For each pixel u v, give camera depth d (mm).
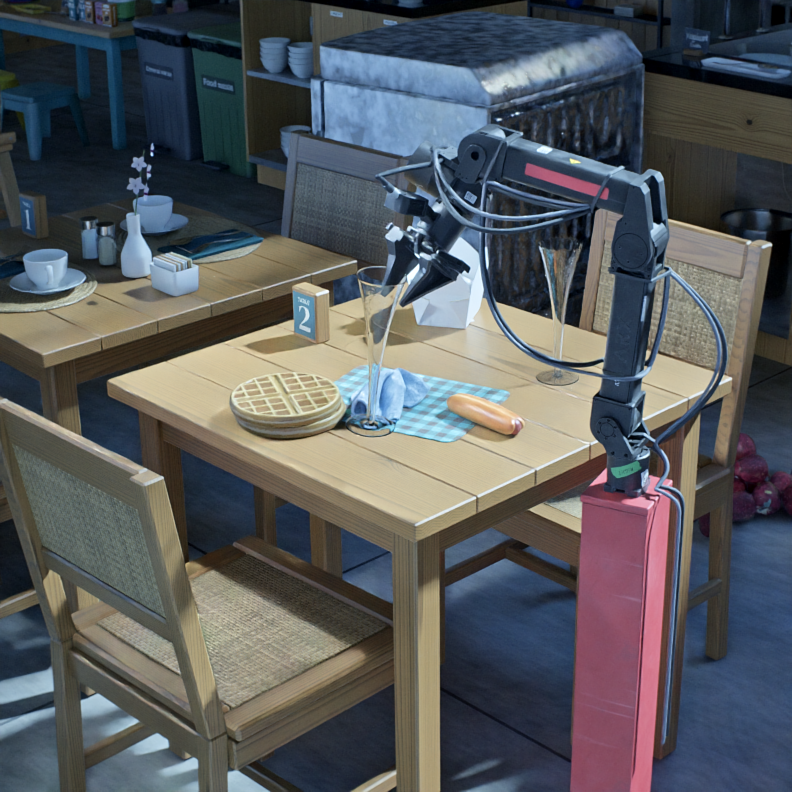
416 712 2370
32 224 3454
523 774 2902
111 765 2938
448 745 2991
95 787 2875
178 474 2750
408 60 4133
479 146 2177
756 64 4481
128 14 7317
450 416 2530
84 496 2235
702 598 3117
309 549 3723
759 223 5006
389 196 2192
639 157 4614
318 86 4350
